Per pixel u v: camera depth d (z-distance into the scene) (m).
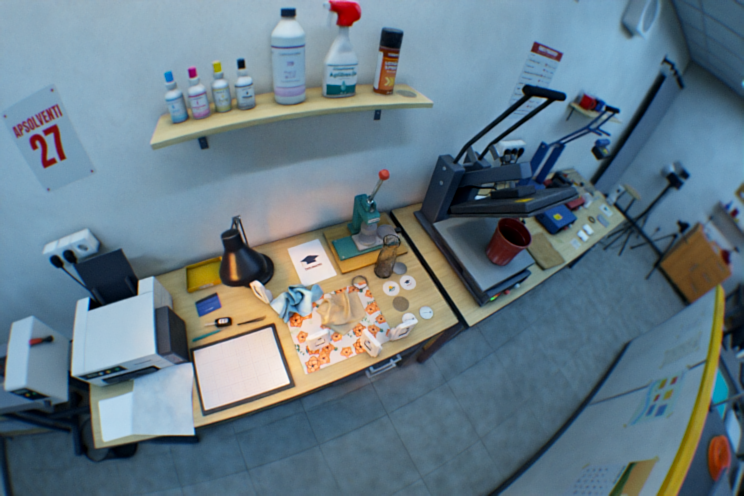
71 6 0.224
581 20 0.858
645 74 1.478
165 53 0.451
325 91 0.669
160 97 0.522
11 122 0.270
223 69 0.563
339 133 0.906
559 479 0.885
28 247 0.494
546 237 1.447
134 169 0.613
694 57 1.520
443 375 1.640
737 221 1.645
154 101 0.520
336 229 1.230
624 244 2.613
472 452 1.326
